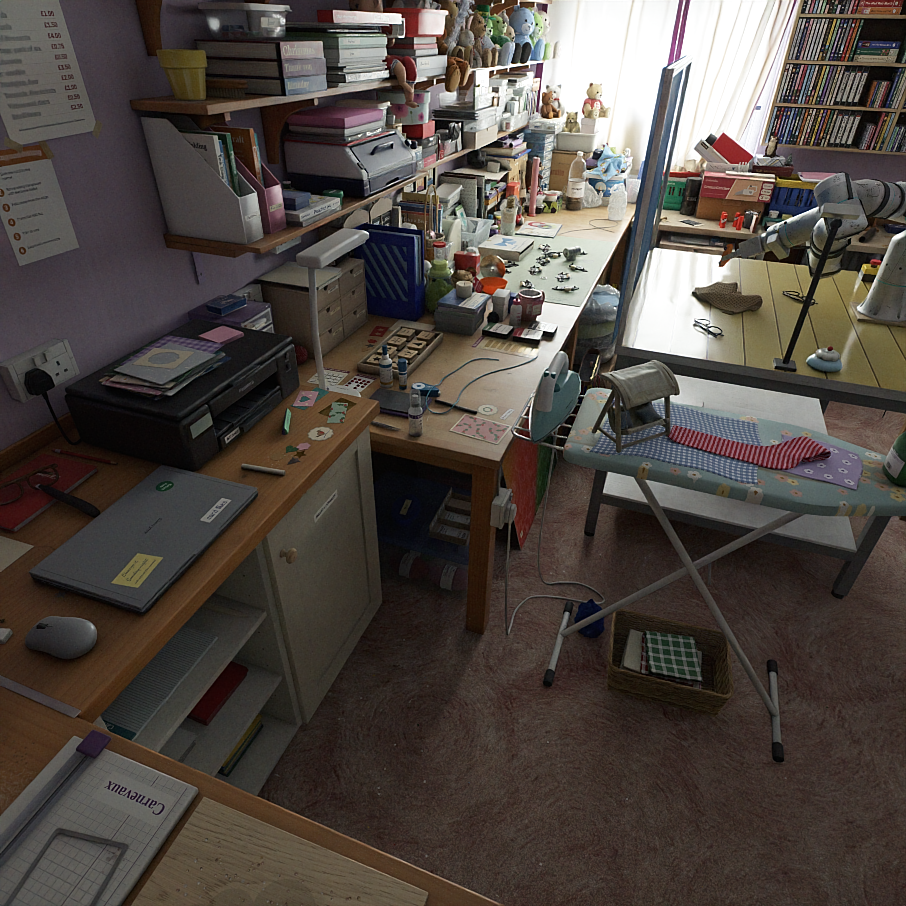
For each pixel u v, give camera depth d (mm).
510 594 2194
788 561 2355
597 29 3681
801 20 3302
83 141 1324
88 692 877
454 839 1530
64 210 1316
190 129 1473
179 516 1156
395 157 2080
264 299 1985
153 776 767
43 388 1296
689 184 3712
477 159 3298
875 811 1602
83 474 1277
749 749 1735
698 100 3699
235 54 1516
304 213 1654
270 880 681
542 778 1658
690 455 1394
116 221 1443
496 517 1722
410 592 2194
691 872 1479
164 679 1223
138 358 1351
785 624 2104
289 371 1546
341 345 2139
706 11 3451
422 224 2710
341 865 694
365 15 1790
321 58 1627
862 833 1557
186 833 719
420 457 1743
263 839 715
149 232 1538
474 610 1989
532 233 3313
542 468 2647
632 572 2294
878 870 1489
